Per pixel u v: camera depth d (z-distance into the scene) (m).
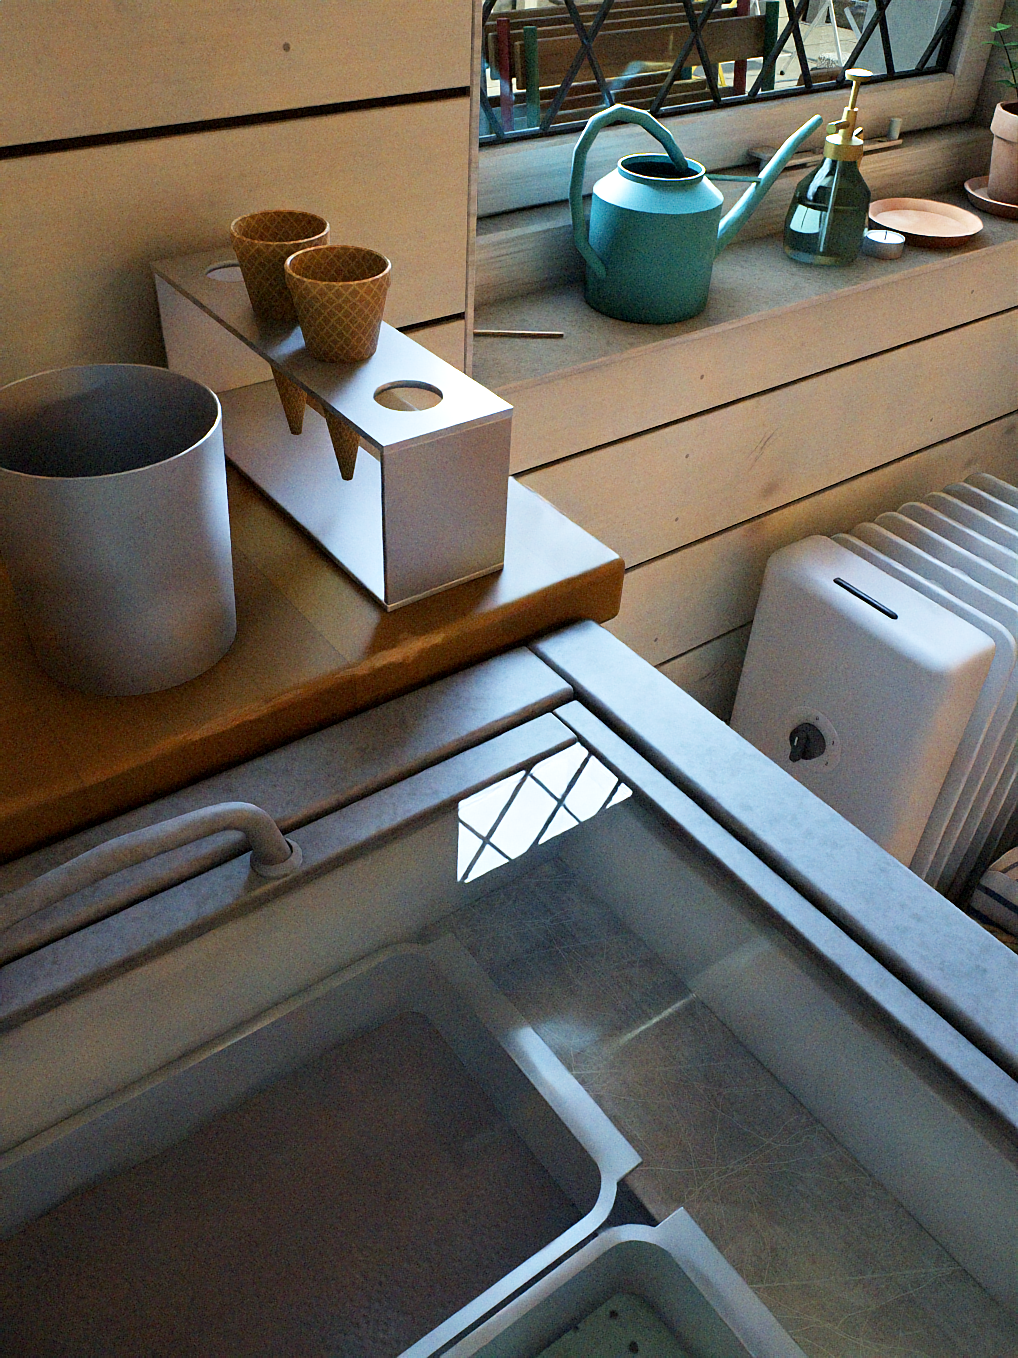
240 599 0.557
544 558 0.595
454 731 0.520
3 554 0.472
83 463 0.522
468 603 0.562
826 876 0.463
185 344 0.683
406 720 0.524
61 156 0.620
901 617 1.080
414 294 0.805
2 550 0.470
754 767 0.510
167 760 0.482
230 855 0.465
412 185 0.757
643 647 1.221
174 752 0.482
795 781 0.505
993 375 1.353
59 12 0.584
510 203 1.011
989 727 1.192
